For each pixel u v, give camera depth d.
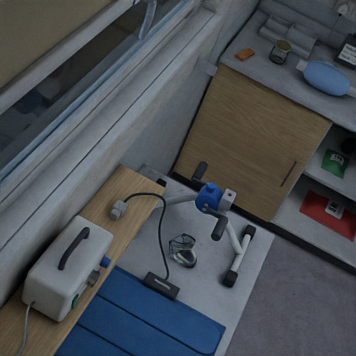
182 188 2.487
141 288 2.072
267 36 3.226
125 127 1.713
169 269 2.186
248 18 3.355
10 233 1.348
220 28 2.614
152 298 2.058
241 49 3.088
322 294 3.377
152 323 1.996
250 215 3.590
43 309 1.559
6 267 1.313
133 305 2.017
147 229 2.282
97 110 1.680
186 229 2.341
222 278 2.231
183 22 2.132
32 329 1.548
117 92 1.781
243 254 2.304
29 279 1.510
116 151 1.914
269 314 3.172
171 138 2.914
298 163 3.188
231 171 3.377
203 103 3.203
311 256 3.551
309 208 3.615
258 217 3.576
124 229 1.861
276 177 3.288
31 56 0.848
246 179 3.369
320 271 3.491
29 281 1.515
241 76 3.035
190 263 2.199
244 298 2.200
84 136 1.630
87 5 0.946
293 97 2.970
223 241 2.357
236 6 2.723
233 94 3.108
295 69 3.115
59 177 1.504
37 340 1.532
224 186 3.452
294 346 3.083
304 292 3.347
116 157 1.959
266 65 3.056
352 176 3.355
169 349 1.945
